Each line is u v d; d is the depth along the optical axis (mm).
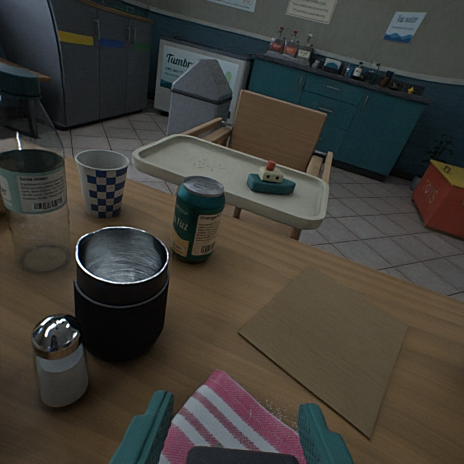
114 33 2780
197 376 300
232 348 335
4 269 356
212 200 382
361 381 334
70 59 2440
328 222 2335
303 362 338
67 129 2750
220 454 82
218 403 260
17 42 2426
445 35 3122
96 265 302
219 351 329
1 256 372
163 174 621
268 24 3499
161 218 519
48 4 2213
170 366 303
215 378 276
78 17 2401
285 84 3273
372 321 418
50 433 237
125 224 483
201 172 682
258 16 3493
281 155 1072
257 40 3612
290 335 366
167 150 748
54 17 2244
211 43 3789
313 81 3173
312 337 371
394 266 2009
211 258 458
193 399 258
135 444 129
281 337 360
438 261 2201
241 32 3613
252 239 527
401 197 3206
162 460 219
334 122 3294
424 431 306
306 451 151
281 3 3370
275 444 248
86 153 468
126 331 265
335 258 534
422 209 2799
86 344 280
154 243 300
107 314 250
